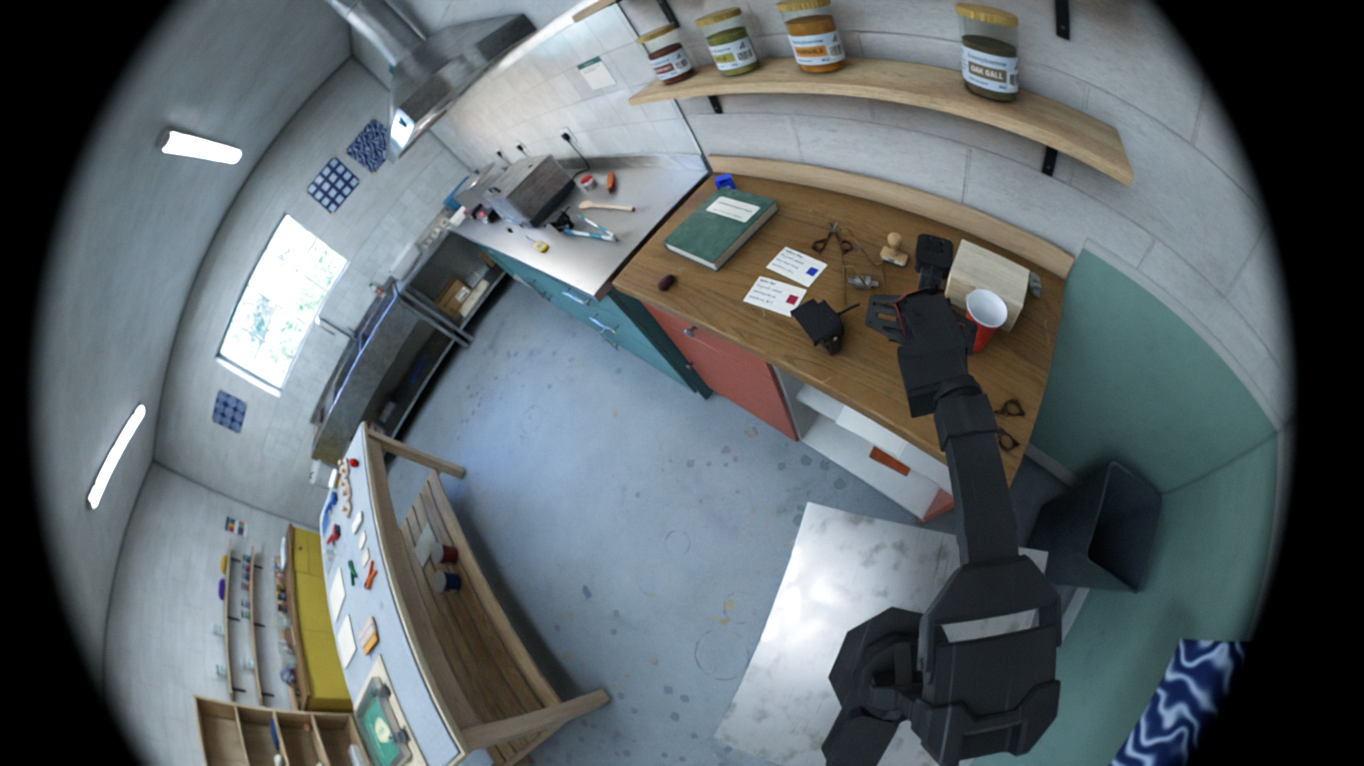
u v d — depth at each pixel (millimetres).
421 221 2737
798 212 848
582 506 1874
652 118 1007
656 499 1703
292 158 1513
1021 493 953
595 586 1648
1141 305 273
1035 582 127
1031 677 94
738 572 1396
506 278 3419
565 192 1517
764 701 476
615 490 1824
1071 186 294
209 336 1510
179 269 858
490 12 732
